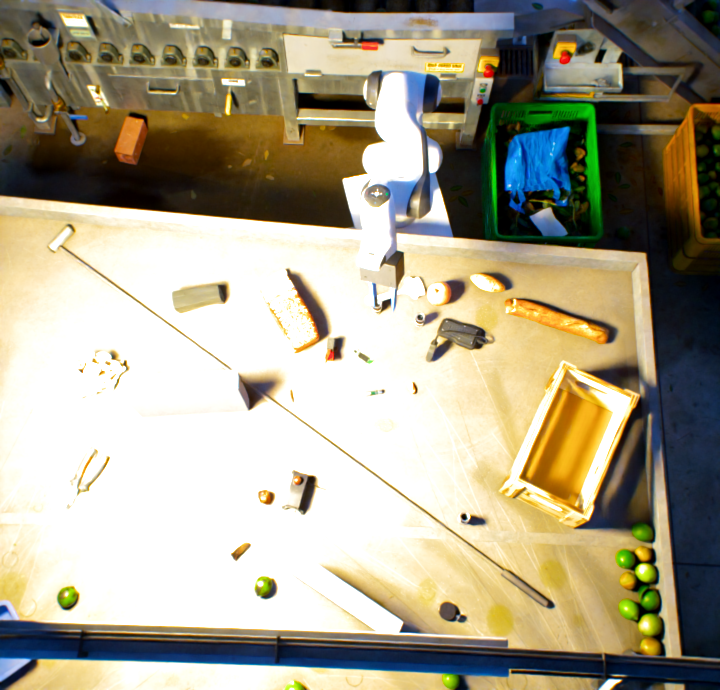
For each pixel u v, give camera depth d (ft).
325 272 8.786
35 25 9.762
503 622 7.648
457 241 8.638
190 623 7.664
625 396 7.741
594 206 10.709
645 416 8.161
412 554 7.846
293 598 7.726
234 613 7.688
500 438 8.199
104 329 8.593
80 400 8.351
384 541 7.886
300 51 10.144
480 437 8.203
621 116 12.085
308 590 7.748
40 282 8.765
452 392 8.353
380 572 7.795
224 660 4.192
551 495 7.431
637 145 11.931
